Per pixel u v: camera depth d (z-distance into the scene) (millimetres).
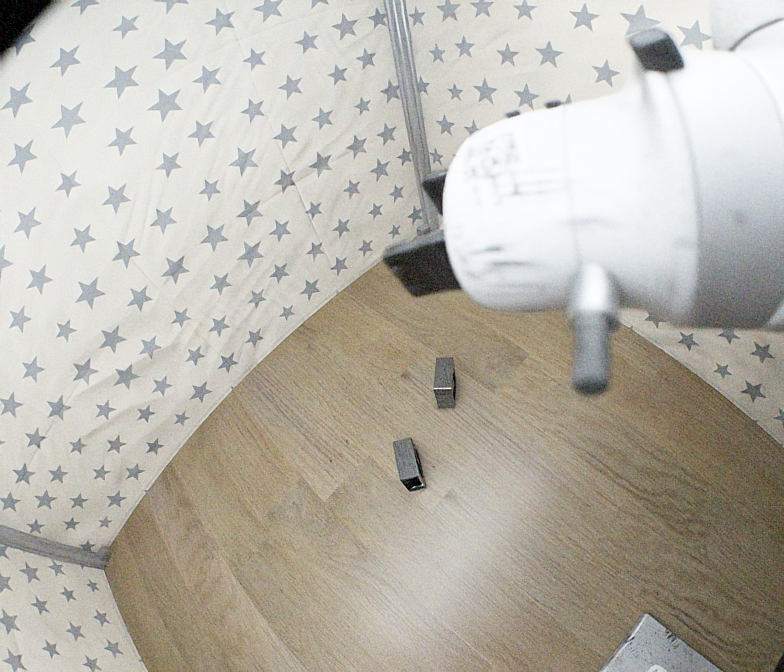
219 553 375
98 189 158
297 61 214
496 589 348
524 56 226
